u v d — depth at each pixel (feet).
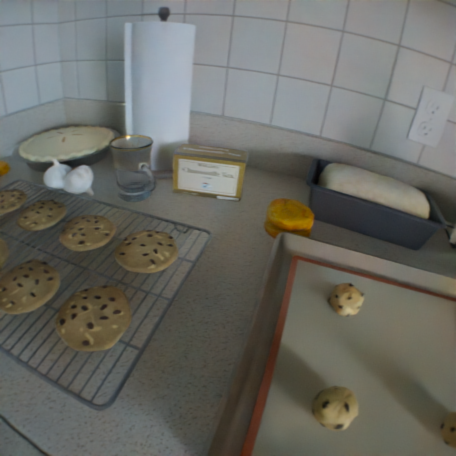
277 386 0.764
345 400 0.646
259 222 1.499
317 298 1.071
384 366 0.828
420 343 0.906
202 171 1.559
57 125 2.359
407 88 1.497
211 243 1.313
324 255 1.276
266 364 0.823
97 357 0.785
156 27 1.300
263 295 0.986
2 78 1.684
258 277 1.162
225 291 1.081
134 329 0.892
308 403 0.722
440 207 1.753
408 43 1.349
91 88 2.226
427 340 0.918
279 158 2.001
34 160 1.638
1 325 0.797
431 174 1.666
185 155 1.515
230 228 1.426
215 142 2.095
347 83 1.620
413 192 1.382
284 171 2.042
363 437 0.633
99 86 2.192
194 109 2.062
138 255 1.069
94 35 1.939
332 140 1.845
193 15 1.670
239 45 1.705
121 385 0.681
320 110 1.776
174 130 1.699
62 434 0.574
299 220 1.350
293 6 1.462
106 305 0.849
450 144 1.563
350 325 0.970
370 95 1.611
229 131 2.013
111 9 1.781
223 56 1.778
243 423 0.674
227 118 1.982
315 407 0.677
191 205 1.567
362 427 0.658
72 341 0.741
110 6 1.768
